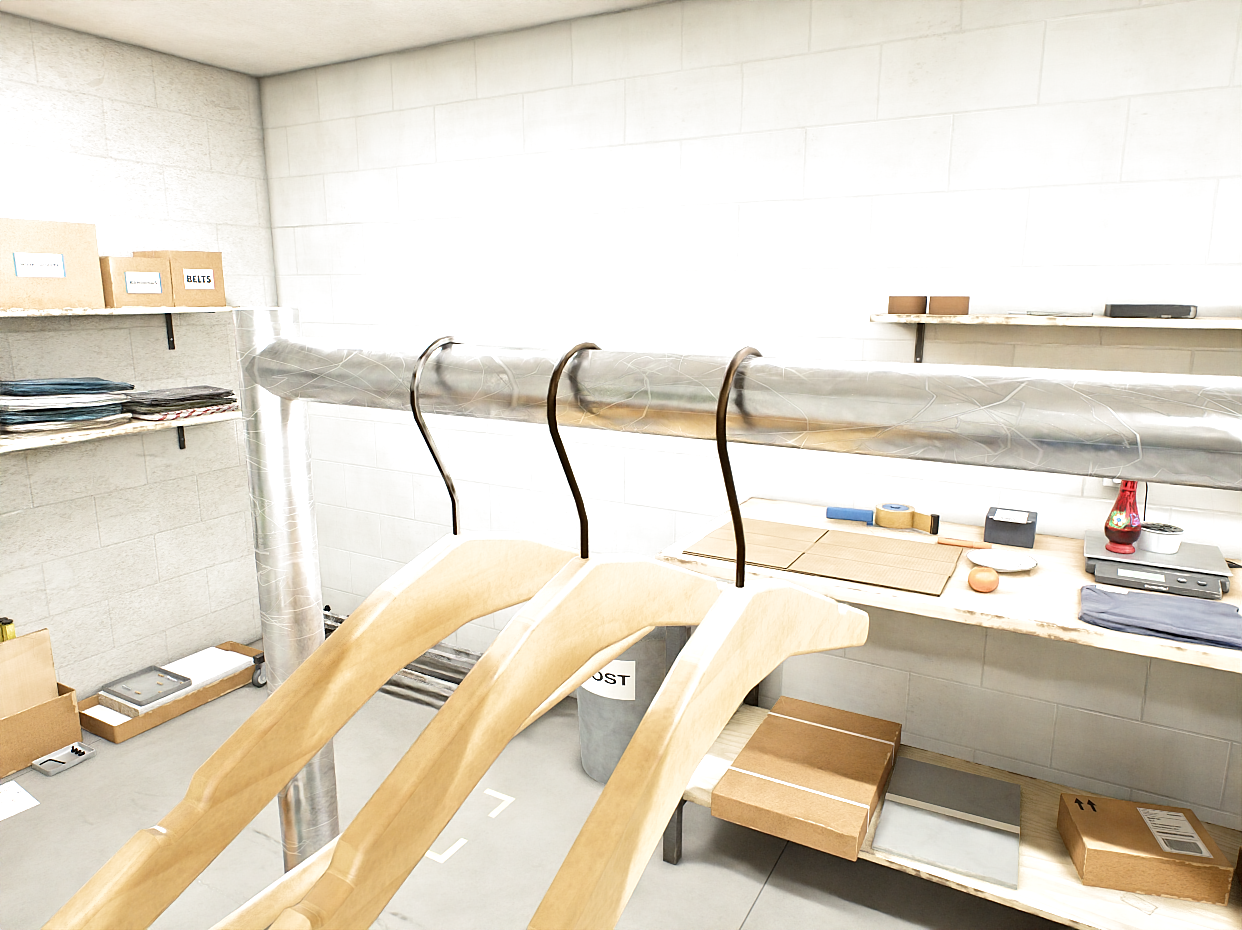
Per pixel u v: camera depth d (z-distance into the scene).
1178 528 1.989
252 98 3.435
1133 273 2.070
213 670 3.241
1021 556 2.030
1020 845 2.051
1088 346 2.146
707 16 2.482
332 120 3.292
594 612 0.347
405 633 0.348
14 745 2.685
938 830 2.084
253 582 3.677
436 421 3.302
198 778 0.277
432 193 3.110
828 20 2.317
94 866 2.260
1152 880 1.874
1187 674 2.167
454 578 0.373
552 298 2.930
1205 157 1.959
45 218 2.806
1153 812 2.021
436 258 3.156
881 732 2.443
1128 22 1.986
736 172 2.523
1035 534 2.228
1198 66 1.936
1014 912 2.099
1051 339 2.185
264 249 3.556
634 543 2.942
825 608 0.409
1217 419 0.219
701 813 2.494
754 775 2.224
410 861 0.259
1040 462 0.245
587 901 0.217
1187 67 1.946
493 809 2.512
